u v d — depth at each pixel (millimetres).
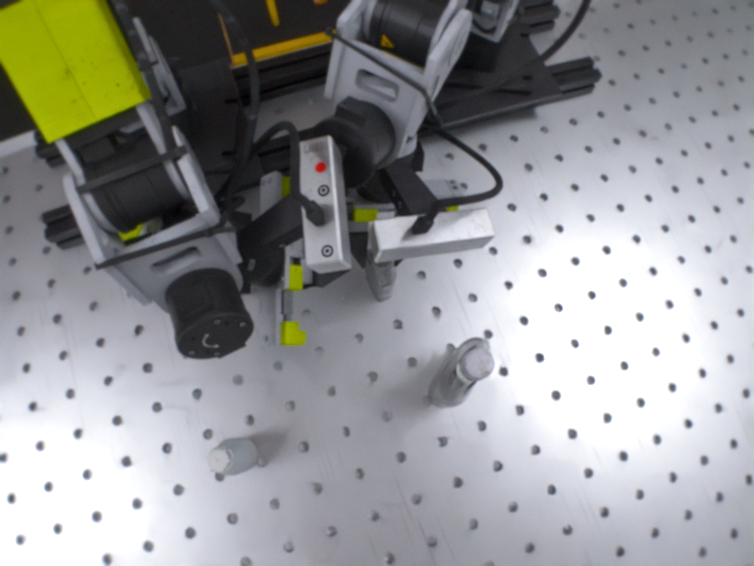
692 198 648
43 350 548
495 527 515
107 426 527
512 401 556
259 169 578
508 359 570
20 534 486
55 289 571
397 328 588
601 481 533
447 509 519
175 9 1543
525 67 339
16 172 615
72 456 515
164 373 548
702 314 598
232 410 540
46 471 508
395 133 367
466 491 525
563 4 744
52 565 479
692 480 536
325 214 305
